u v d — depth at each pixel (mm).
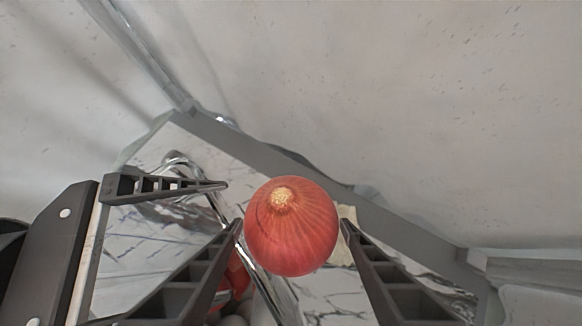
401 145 362
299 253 115
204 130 699
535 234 331
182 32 437
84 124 555
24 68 418
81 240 135
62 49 445
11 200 493
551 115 194
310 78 331
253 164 633
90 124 567
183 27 412
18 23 377
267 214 116
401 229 530
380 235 527
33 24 396
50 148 496
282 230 113
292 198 116
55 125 497
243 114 566
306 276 492
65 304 120
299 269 120
